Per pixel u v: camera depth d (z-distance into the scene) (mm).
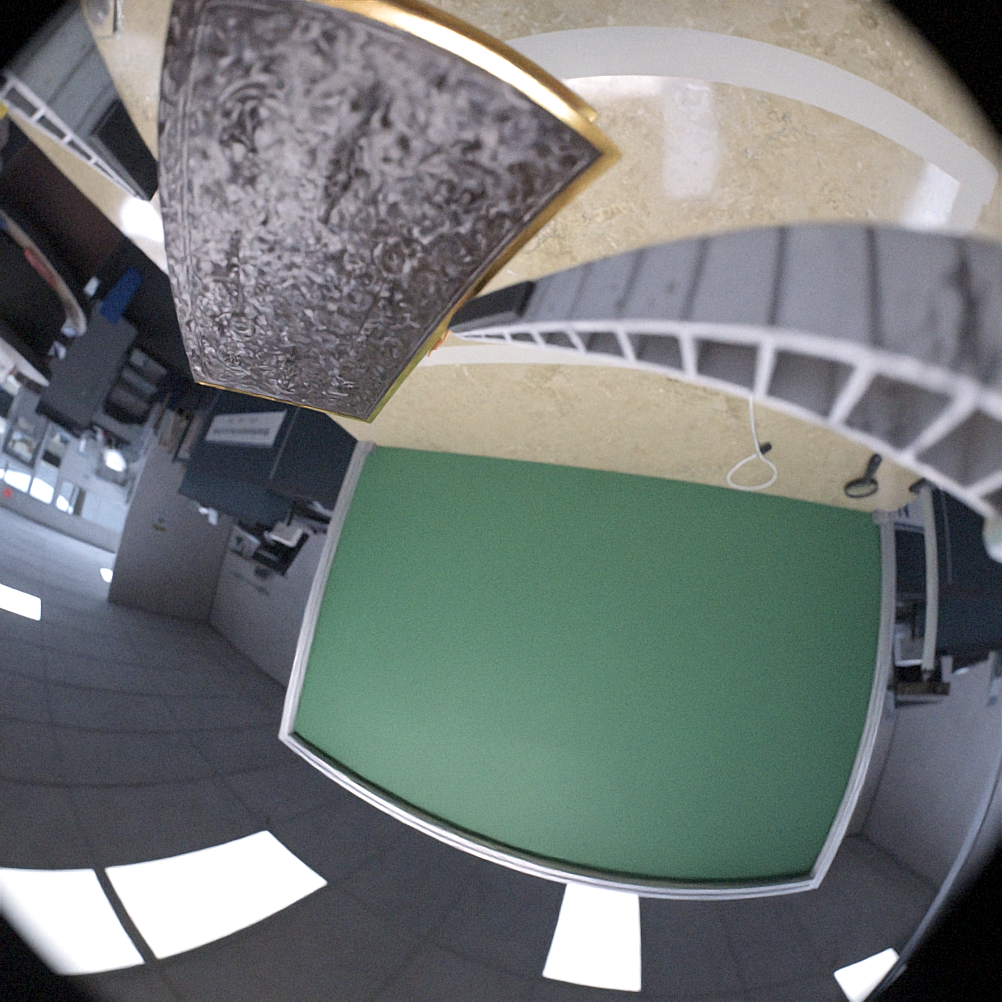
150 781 1121
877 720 314
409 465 942
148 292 1556
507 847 533
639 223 247
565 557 728
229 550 4696
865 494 435
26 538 2451
